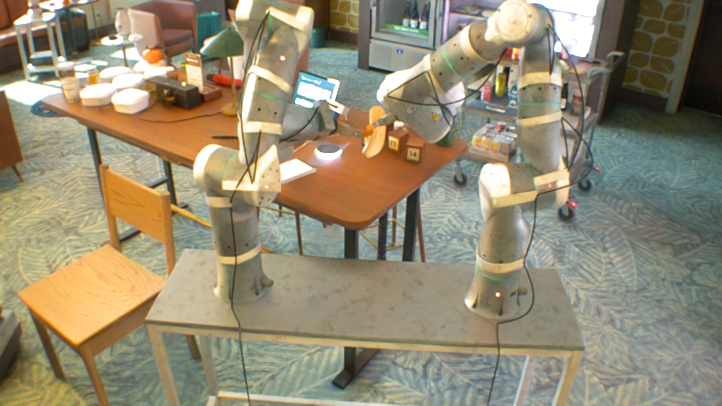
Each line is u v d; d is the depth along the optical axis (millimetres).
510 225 1352
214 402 2021
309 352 2446
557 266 3044
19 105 5123
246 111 1314
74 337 1826
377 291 1580
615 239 3294
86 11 7237
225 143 2177
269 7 1299
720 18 4967
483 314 1490
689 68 5171
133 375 2280
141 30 5447
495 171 1314
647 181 3988
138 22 5409
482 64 1337
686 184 3969
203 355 1939
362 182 1919
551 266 3043
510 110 3420
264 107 1302
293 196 1823
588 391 2265
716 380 2297
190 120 2383
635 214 3561
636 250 3194
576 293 2839
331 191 1858
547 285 1618
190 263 1669
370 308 1516
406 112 1486
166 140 2195
